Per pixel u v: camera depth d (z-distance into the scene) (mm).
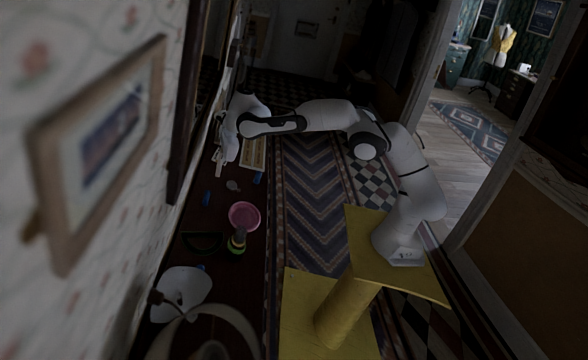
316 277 1199
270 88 3454
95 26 185
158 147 410
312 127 821
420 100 2213
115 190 240
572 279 878
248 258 713
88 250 212
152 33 300
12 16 113
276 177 1974
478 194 1256
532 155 1042
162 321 490
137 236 368
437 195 650
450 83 4024
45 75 141
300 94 3403
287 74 3962
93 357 253
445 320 1024
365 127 760
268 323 971
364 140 718
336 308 869
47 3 135
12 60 116
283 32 3903
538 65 3279
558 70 929
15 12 115
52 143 140
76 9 161
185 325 508
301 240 1447
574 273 874
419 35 2408
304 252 1364
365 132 738
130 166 273
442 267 1244
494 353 975
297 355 862
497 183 1159
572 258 878
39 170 130
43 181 132
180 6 392
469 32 4206
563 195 908
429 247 1372
